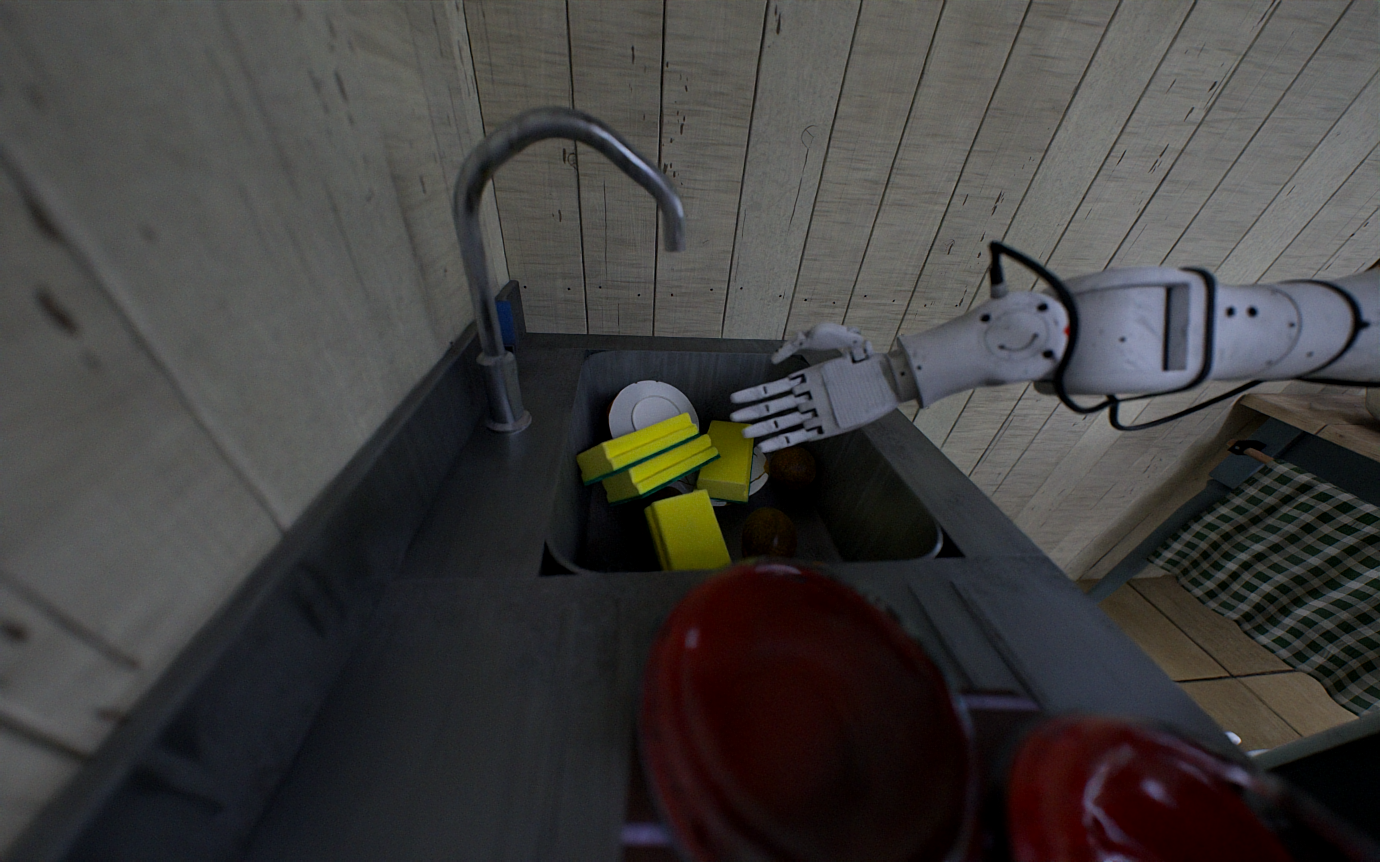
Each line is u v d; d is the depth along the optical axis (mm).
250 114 212
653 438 516
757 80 549
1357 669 829
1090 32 555
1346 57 603
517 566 326
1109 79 588
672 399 701
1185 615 1385
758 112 568
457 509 370
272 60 225
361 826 200
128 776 146
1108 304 317
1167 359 319
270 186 223
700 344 726
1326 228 760
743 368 724
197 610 185
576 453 524
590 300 697
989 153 628
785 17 514
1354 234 773
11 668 130
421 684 252
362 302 300
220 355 196
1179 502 1239
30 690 134
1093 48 565
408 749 226
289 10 236
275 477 226
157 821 155
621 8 494
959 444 994
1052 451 1044
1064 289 287
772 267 696
